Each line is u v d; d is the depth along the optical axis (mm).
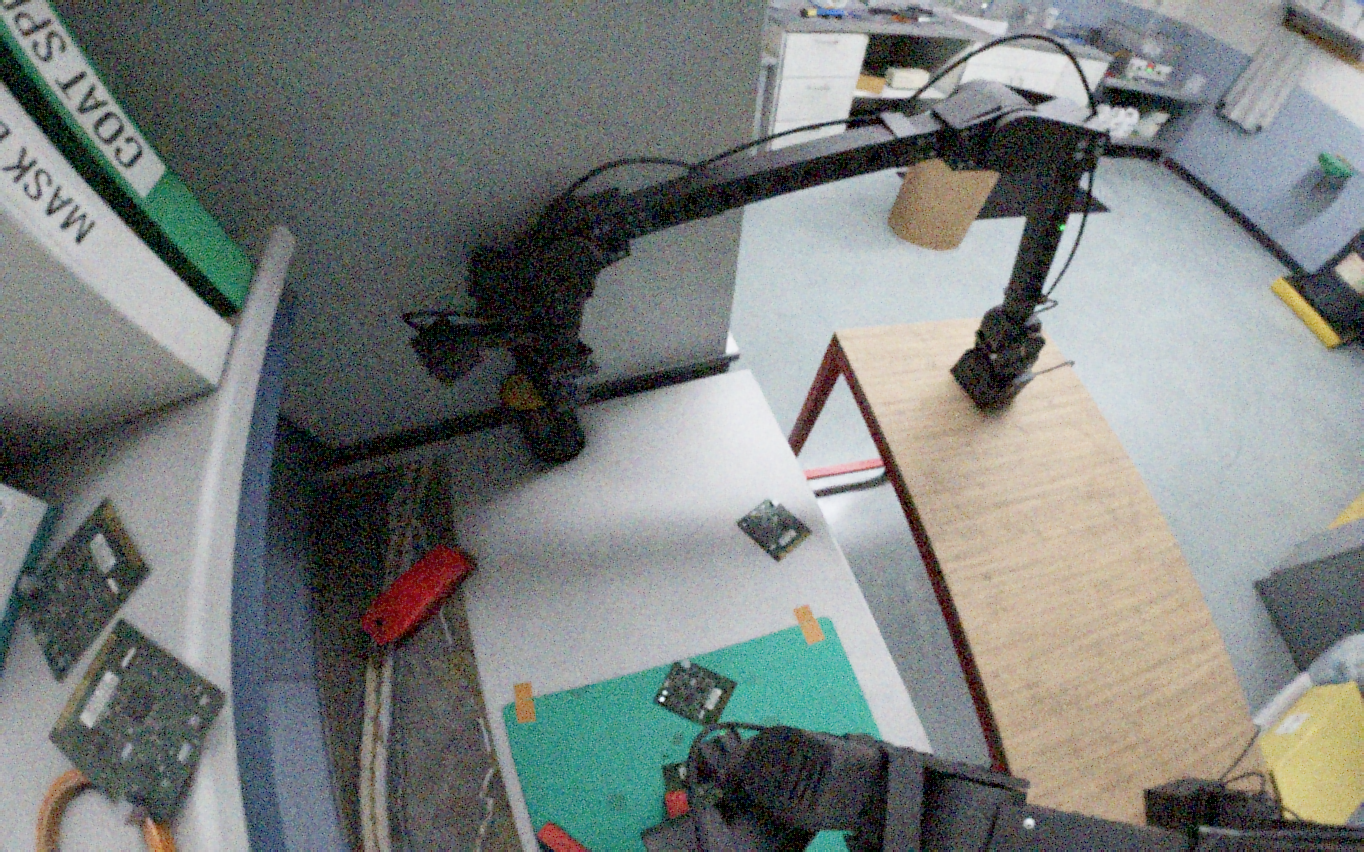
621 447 715
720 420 740
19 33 81
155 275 178
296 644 525
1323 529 1477
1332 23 1340
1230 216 2819
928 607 1398
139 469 190
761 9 331
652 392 766
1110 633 573
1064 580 616
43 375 158
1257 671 1208
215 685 143
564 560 628
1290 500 1557
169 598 159
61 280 129
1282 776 580
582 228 392
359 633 564
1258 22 1881
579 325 520
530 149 401
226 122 278
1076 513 669
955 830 210
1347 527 1183
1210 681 523
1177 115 2863
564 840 443
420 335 457
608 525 654
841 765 234
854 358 816
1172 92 2401
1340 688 666
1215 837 145
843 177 387
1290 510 1532
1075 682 542
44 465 189
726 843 225
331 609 578
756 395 764
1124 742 494
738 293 2071
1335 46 1486
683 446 717
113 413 198
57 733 115
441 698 529
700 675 552
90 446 196
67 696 131
